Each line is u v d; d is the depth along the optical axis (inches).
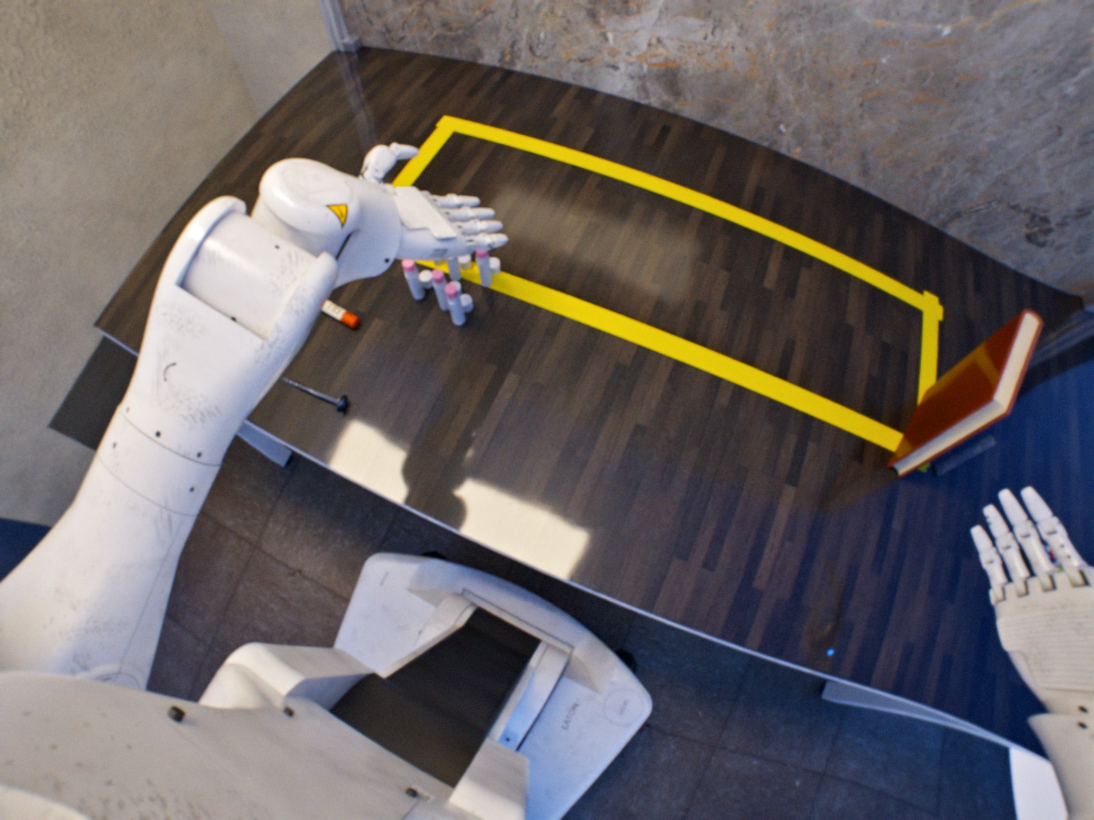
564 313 27.70
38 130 33.49
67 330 41.38
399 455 24.90
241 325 12.12
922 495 23.63
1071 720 11.47
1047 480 23.60
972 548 22.37
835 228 30.14
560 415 25.59
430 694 18.74
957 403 19.75
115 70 36.64
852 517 23.39
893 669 20.38
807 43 24.91
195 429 11.53
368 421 25.55
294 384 25.99
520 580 50.10
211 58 44.75
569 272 28.68
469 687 21.21
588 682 33.62
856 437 24.94
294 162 14.00
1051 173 23.70
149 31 37.80
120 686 5.51
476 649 26.49
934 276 28.94
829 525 23.29
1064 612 13.07
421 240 18.40
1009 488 23.51
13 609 9.80
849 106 27.01
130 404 11.06
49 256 37.38
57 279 38.77
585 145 32.53
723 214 30.32
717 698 45.21
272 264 12.06
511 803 10.32
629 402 25.81
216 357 11.47
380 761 10.14
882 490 23.83
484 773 11.76
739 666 46.33
